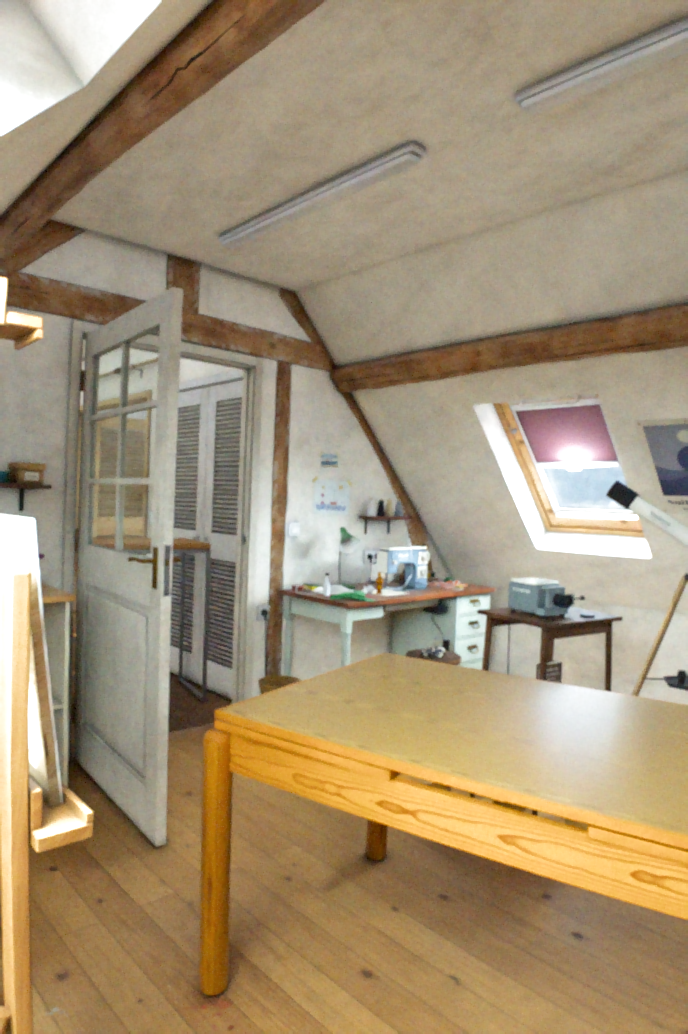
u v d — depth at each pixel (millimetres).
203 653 4065
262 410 3746
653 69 1721
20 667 764
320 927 1914
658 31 1562
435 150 2226
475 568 4724
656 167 2243
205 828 1603
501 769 1318
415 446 4189
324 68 1804
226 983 1627
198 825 2506
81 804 827
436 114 2009
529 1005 1609
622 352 2799
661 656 3868
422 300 3354
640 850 1081
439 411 3842
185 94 1170
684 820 1103
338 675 2006
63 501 3002
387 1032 1512
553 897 2098
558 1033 1513
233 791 2822
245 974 1696
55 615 2682
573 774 1300
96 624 2844
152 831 2335
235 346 3597
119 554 2619
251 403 3699
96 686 2836
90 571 2896
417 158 2209
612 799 1186
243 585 3724
